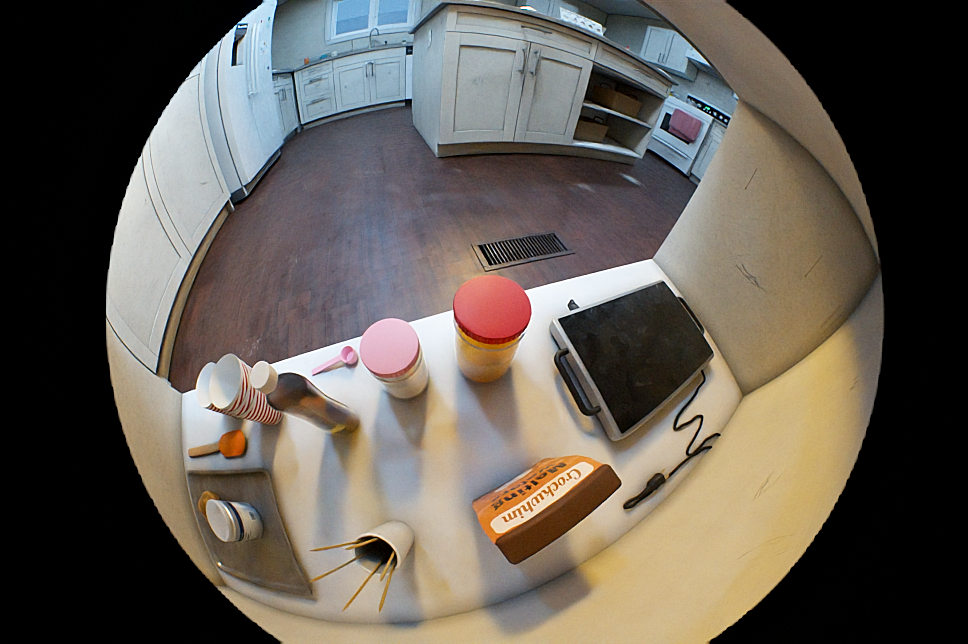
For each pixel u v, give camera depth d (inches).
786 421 7.21
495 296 12.53
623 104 47.85
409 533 9.63
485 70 31.58
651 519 10.68
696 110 58.26
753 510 4.27
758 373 15.48
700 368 17.25
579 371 16.46
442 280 27.04
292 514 8.82
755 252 14.08
